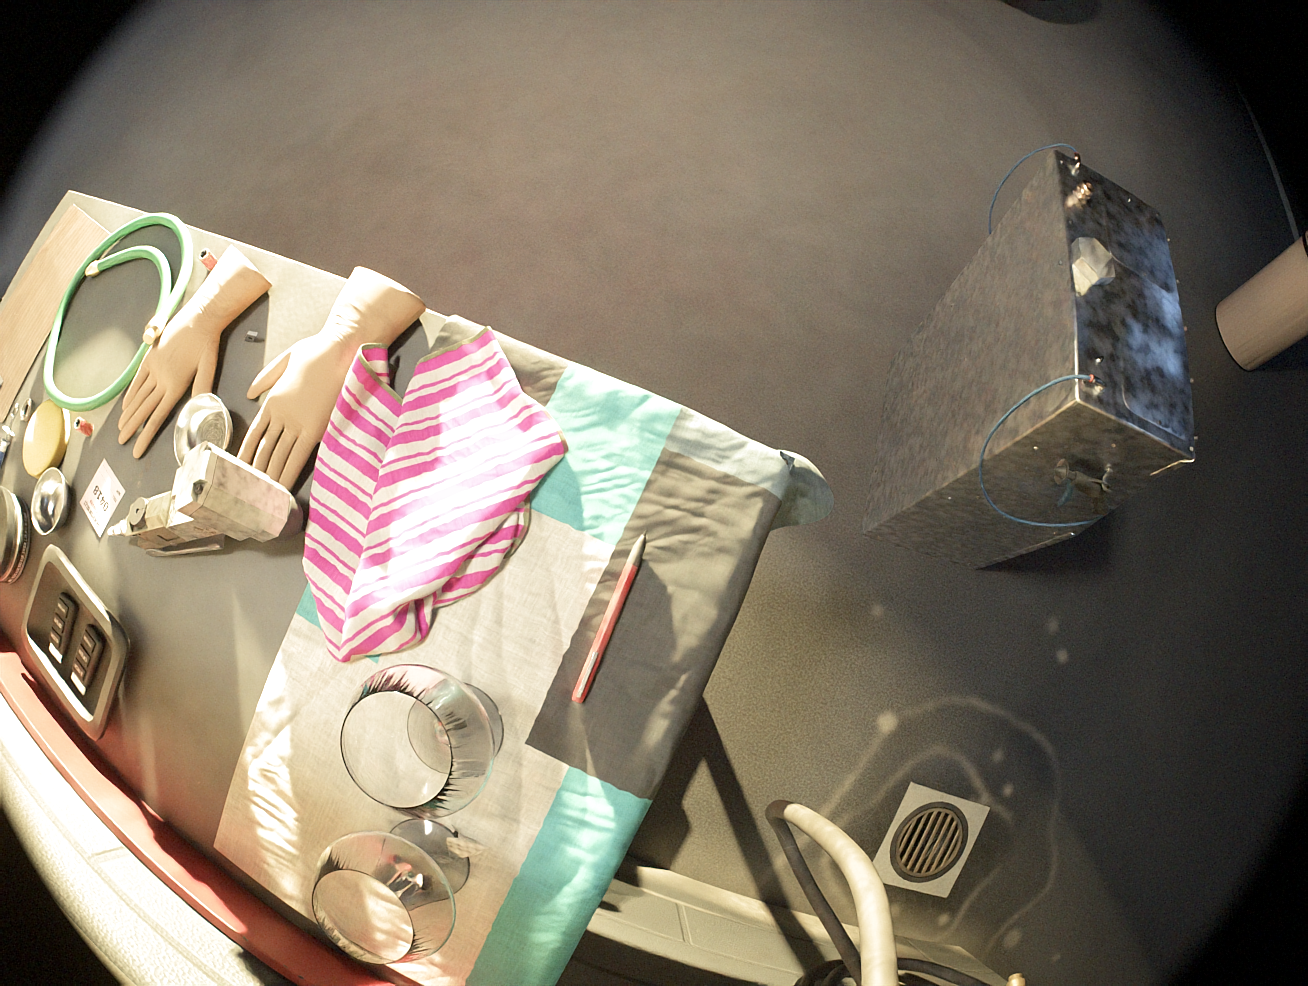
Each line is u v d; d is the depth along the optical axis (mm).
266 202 1633
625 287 1571
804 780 1313
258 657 497
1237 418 1591
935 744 1335
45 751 382
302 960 385
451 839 461
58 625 465
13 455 528
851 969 493
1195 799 1279
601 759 491
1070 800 1296
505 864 466
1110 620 1411
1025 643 1394
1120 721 1345
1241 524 1495
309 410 513
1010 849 1267
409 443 529
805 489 586
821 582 1417
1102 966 1152
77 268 592
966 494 1021
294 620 506
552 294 1561
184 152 1709
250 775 469
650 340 1538
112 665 454
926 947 1153
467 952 442
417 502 515
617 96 1743
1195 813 1267
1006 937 1203
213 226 1614
